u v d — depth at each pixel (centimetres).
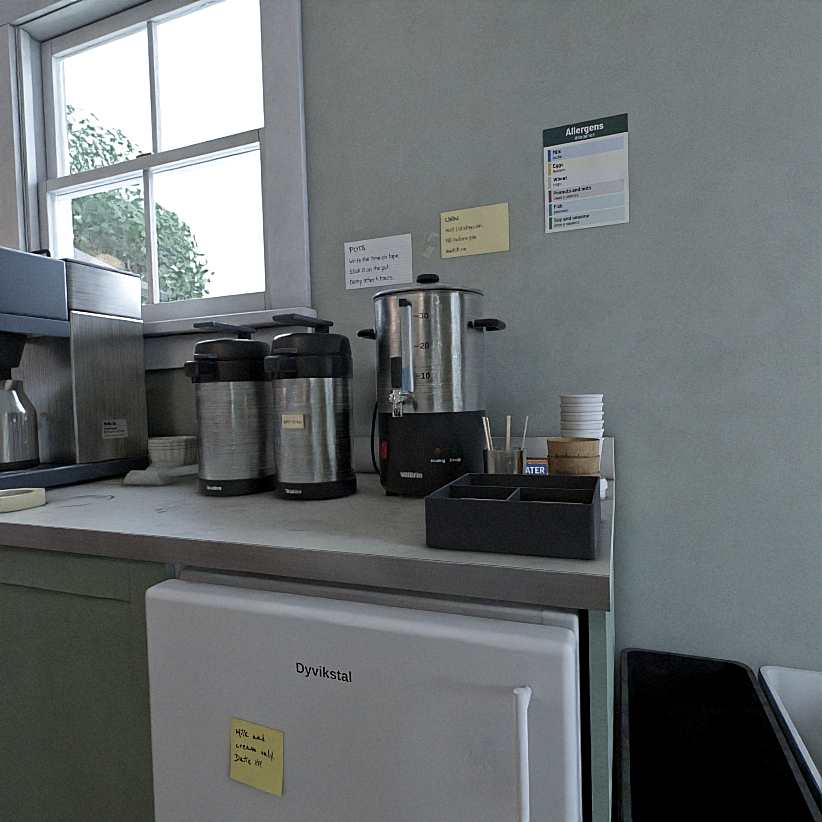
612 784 70.6
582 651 62.6
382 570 61.3
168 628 70.1
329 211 129.5
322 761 62.3
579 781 55.6
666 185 103.2
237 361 101.2
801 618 98.1
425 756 57.6
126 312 133.8
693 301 102.3
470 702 55.6
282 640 63.7
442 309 90.5
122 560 79.2
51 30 167.5
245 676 65.9
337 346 96.7
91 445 124.4
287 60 129.8
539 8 110.3
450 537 62.6
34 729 88.9
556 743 52.5
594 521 57.2
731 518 101.5
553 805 52.9
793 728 76.9
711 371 101.7
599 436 98.1
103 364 127.6
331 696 61.5
